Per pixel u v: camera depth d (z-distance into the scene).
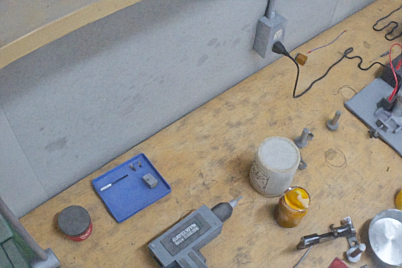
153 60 0.839
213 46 0.957
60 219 0.814
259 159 0.862
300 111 1.103
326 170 0.983
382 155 1.021
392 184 0.963
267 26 0.999
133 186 0.925
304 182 0.958
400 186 0.959
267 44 1.033
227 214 0.850
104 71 0.758
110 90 0.806
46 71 0.654
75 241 0.829
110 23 0.687
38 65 0.633
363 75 1.217
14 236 0.502
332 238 0.849
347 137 1.054
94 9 0.323
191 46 0.898
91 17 0.327
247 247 0.847
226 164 0.981
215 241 0.853
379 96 1.140
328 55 1.266
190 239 0.791
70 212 0.826
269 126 1.064
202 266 0.756
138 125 0.959
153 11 0.741
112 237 0.843
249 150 1.011
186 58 0.915
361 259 0.831
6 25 0.297
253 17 0.992
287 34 1.181
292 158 0.868
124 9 0.687
